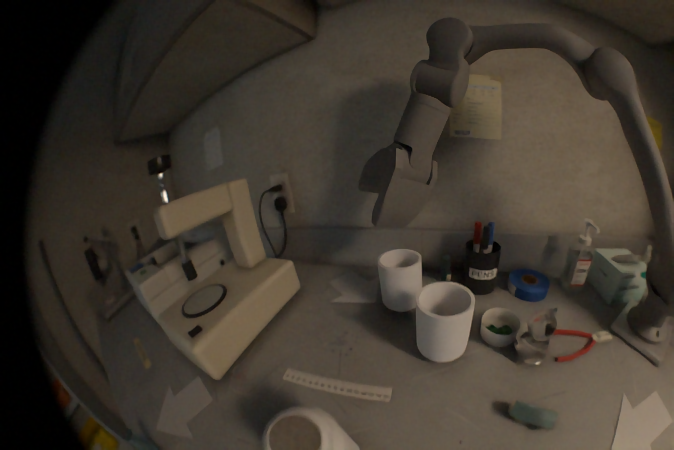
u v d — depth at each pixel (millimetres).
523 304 371
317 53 361
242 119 461
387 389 243
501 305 378
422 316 249
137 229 457
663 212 150
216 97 436
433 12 283
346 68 373
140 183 447
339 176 487
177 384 182
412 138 280
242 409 188
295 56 368
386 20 307
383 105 401
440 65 230
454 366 271
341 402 225
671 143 229
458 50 205
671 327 177
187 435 113
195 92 357
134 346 203
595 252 378
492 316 338
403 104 393
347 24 319
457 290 290
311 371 268
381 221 333
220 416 166
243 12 157
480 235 403
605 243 391
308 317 378
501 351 282
